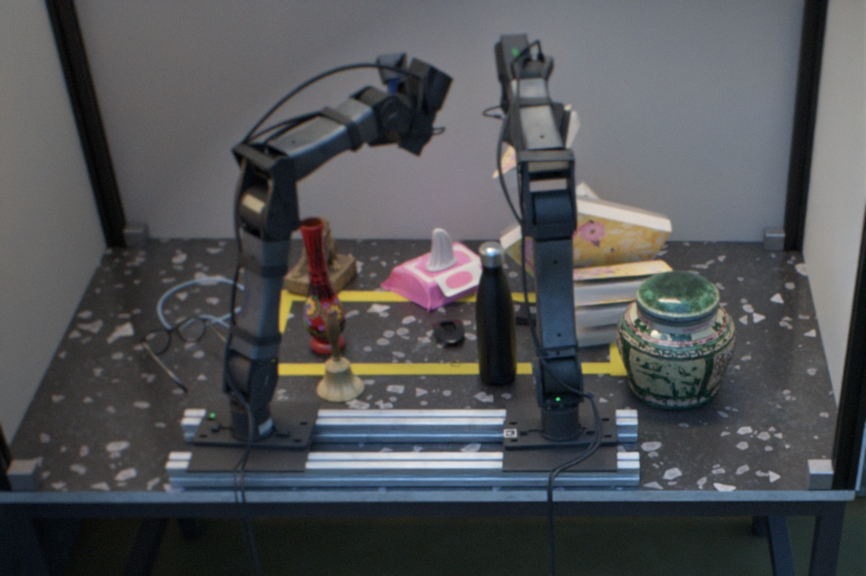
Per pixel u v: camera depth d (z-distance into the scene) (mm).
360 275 2875
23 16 2505
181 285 2822
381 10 2675
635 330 2496
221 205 2921
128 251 2920
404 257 2932
